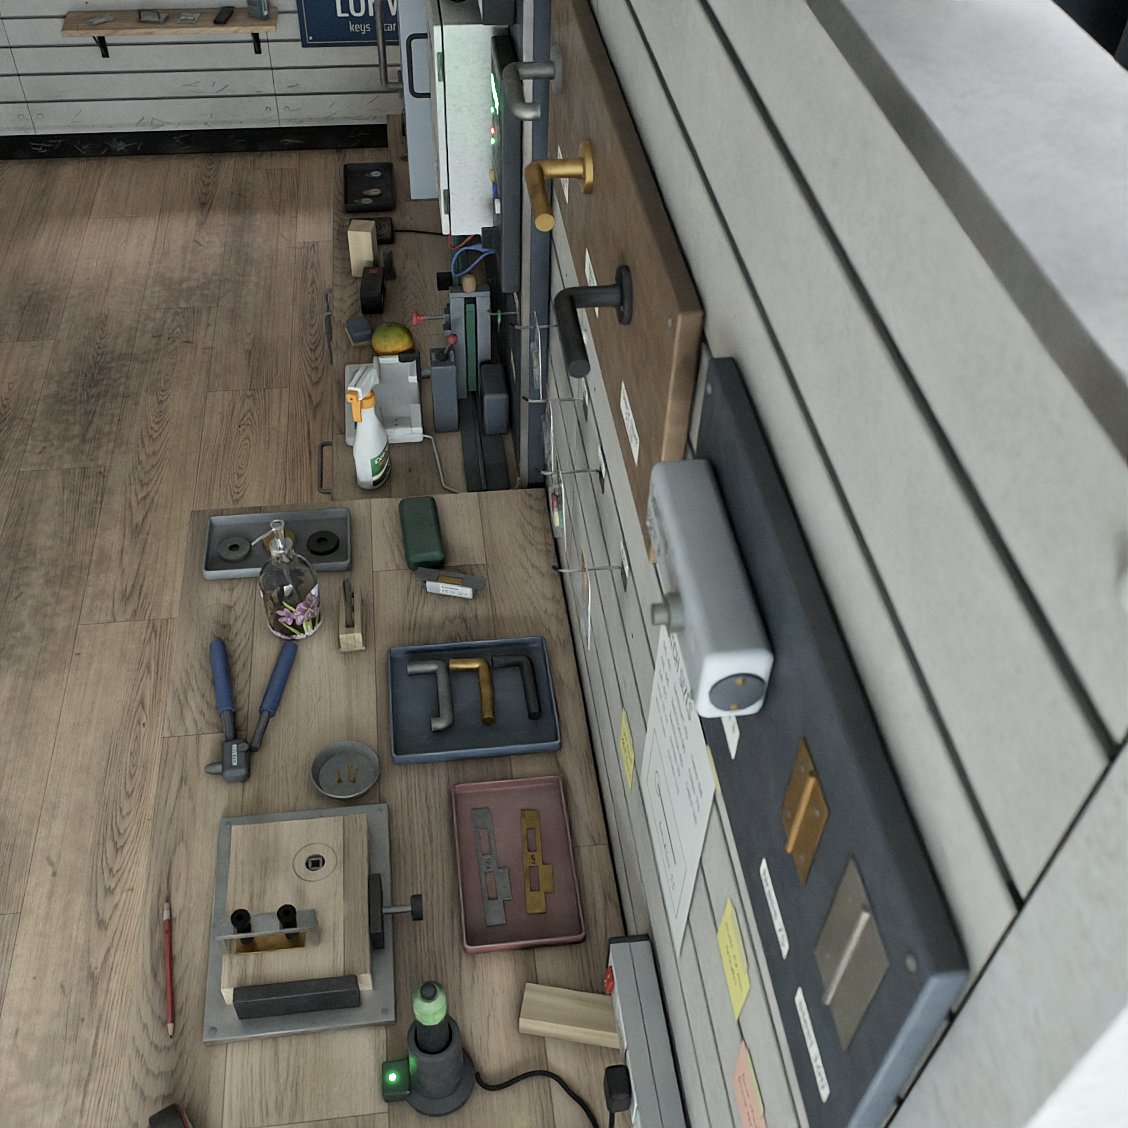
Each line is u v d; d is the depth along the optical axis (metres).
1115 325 0.386
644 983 1.270
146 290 3.979
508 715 1.719
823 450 0.657
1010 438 0.442
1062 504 0.409
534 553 1.955
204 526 1.977
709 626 0.702
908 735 0.558
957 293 0.476
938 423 0.526
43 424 3.484
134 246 4.165
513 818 1.600
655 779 1.214
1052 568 0.419
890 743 0.581
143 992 1.424
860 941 0.580
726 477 0.776
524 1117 1.337
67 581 3.055
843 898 0.601
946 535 0.502
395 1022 1.404
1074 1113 0.459
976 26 0.553
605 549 1.455
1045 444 0.417
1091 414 0.384
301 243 4.209
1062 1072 0.437
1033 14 0.565
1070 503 0.404
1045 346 0.409
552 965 1.462
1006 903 0.472
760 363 0.751
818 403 0.649
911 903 0.523
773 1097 0.850
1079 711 0.410
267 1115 1.330
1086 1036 0.419
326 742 1.683
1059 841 0.429
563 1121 1.335
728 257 0.807
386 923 1.482
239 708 1.720
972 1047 0.513
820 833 0.631
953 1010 0.530
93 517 3.220
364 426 2.032
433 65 1.813
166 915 1.485
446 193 1.898
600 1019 1.376
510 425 2.237
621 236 1.074
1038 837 0.442
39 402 3.554
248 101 4.516
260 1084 1.354
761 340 0.745
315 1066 1.369
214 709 1.717
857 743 0.582
